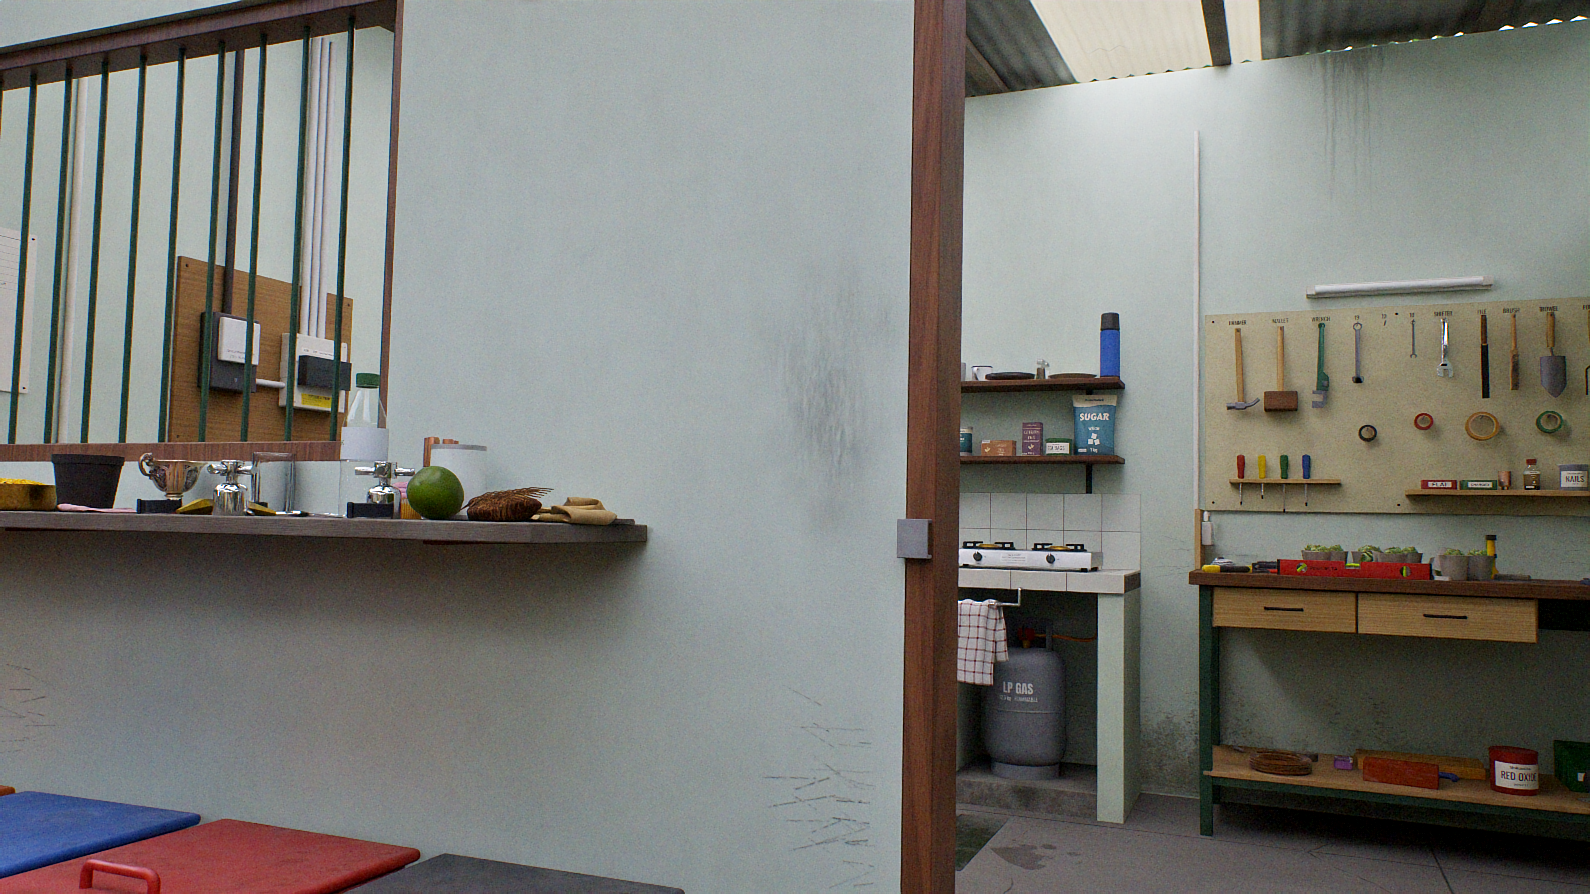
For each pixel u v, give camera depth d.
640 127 1.700
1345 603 3.781
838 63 1.586
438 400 1.807
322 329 3.772
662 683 1.624
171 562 2.000
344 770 1.828
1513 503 4.099
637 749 1.632
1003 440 4.687
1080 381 4.494
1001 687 4.331
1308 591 3.824
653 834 1.614
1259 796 4.362
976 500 4.838
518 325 1.759
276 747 1.883
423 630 1.788
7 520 1.747
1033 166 4.851
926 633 1.485
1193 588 4.499
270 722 1.892
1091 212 4.746
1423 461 4.213
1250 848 3.763
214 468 1.633
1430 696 4.172
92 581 2.070
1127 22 4.324
